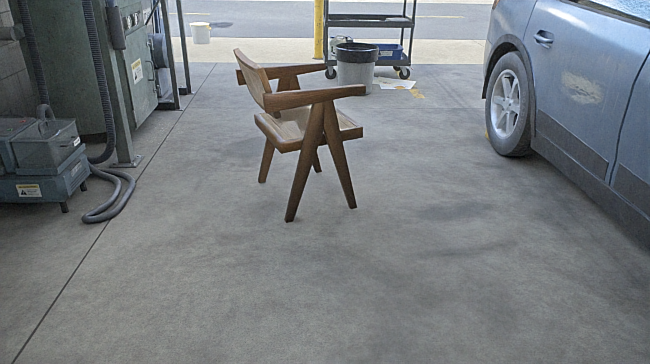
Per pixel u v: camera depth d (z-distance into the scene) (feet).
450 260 7.049
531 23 8.930
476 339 5.649
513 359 5.387
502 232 7.762
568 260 7.104
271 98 6.815
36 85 10.126
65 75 9.838
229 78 16.029
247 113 12.837
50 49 9.578
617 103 6.513
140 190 8.819
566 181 9.488
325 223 7.908
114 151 10.399
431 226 7.886
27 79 11.530
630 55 6.295
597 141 7.073
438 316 5.986
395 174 9.629
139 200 8.483
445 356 5.408
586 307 6.186
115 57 8.995
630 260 7.133
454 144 11.128
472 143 11.205
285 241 7.413
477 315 6.015
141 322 5.796
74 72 9.847
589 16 7.312
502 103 10.470
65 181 7.773
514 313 6.060
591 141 7.231
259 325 5.788
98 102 10.296
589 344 5.611
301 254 7.114
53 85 9.939
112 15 8.437
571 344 5.606
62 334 5.598
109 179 9.062
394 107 13.542
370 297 6.282
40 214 7.995
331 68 15.932
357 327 5.789
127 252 7.078
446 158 10.394
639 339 5.698
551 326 5.865
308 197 8.698
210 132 11.526
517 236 7.663
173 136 11.249
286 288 6.413
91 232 7.538
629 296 6.397
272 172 9.606
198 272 6.685
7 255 6.957
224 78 16.017
